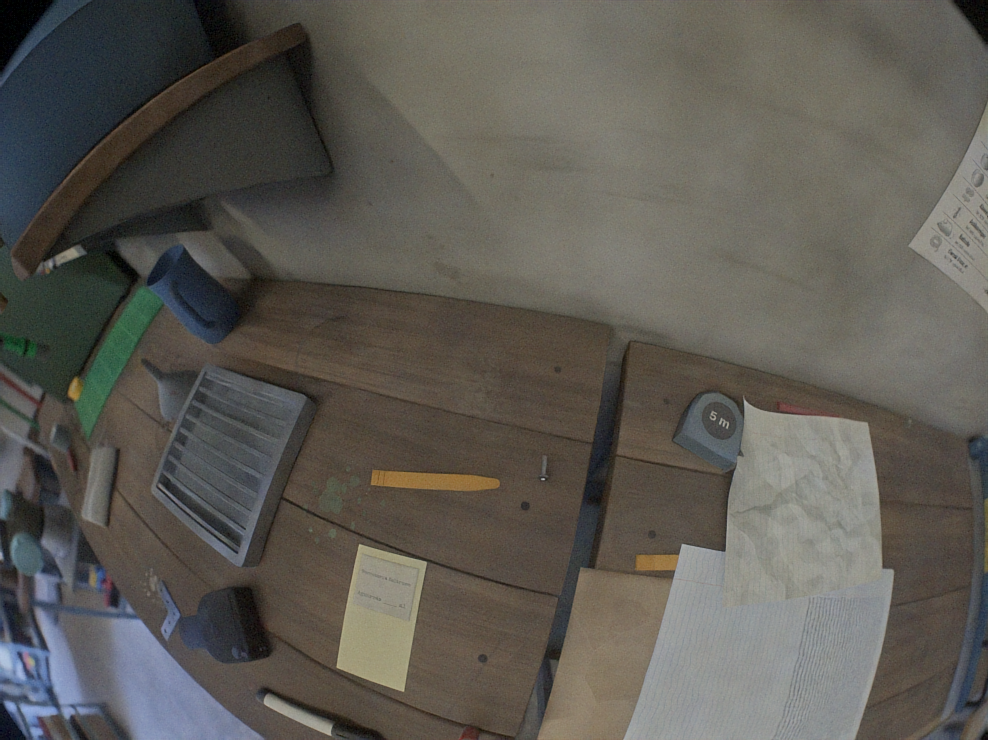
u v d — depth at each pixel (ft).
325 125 0.761
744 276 0.875
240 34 0.445
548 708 0.742
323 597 0.892
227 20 0.388
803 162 0.508
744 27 0.318
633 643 0.829
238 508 0.952
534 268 1.139
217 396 1.169
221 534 0.909
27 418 1.463
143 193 0.367
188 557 0.935
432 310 1.362
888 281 0.610
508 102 0.649
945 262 0.416
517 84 0.602
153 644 2.724
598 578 0.936
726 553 0.886
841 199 0.523
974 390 0.615
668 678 0.751
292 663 0.779
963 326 0.494
